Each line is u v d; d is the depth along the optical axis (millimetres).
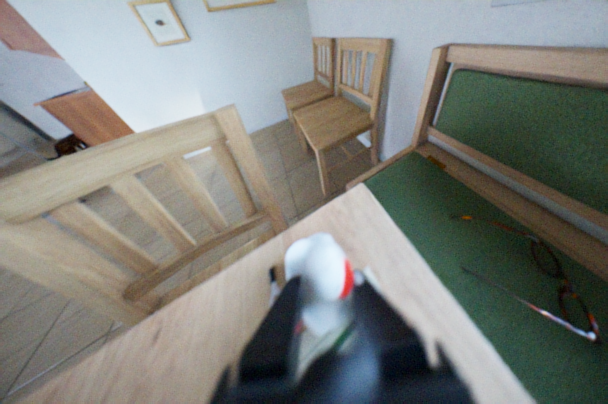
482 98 406
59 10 844
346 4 895
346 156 1138
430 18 519
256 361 86
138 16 959
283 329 108
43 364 555
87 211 264
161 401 131
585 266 317
